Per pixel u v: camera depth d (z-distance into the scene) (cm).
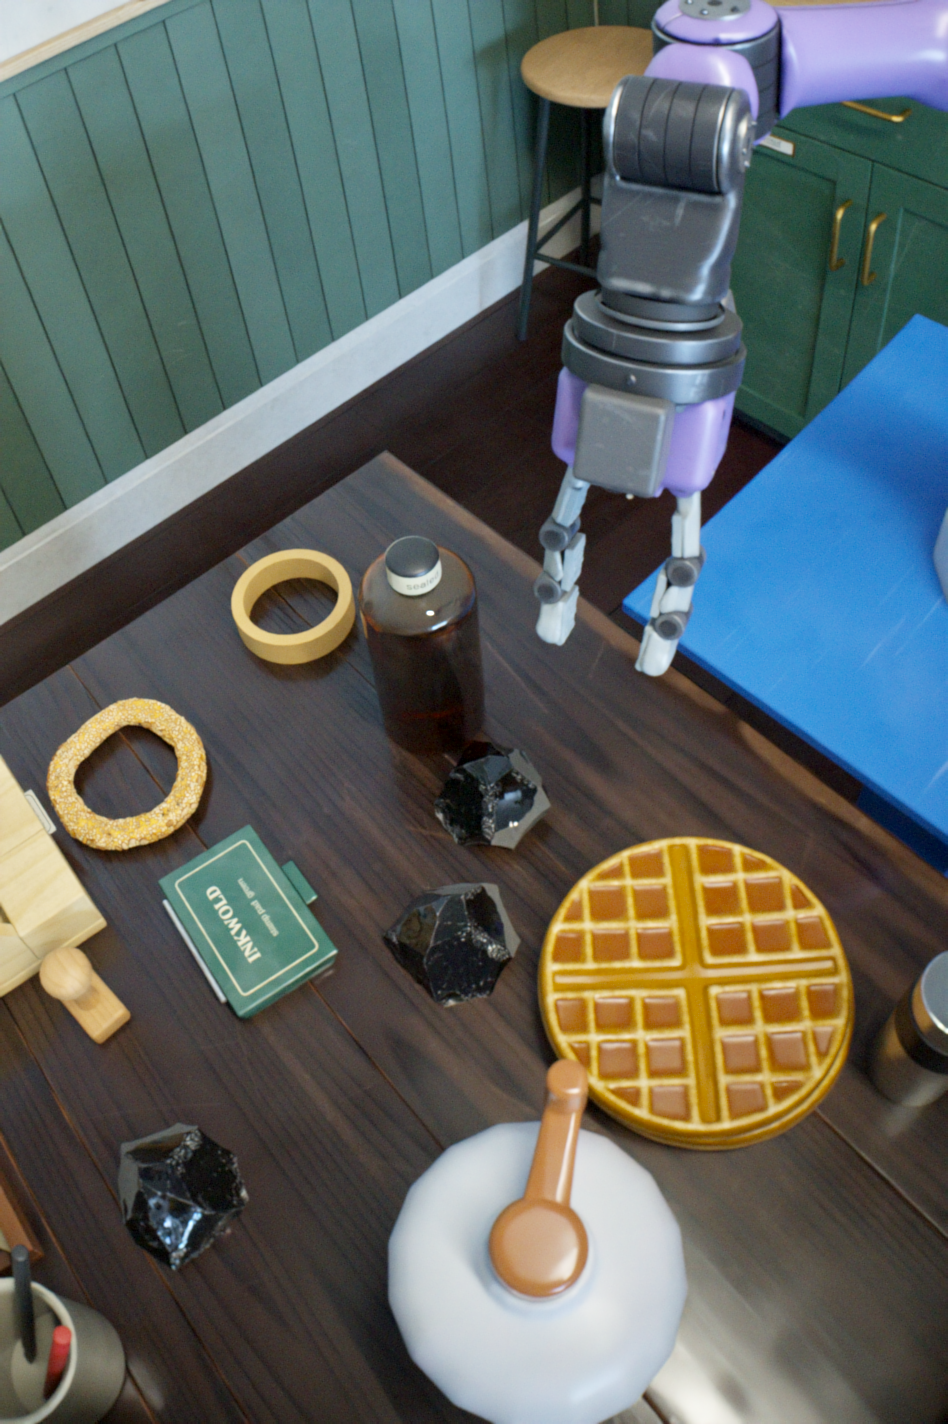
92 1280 53.5
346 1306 49.4
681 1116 49.0
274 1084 59.7
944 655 62.9
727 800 64.6
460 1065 57.7
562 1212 35.7
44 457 206.4
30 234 182.9
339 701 78.9
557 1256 34.6
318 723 77.9
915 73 37.7
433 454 222.2
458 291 244.7
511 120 229.7
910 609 66.1
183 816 73.8
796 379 179.0
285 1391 47.0
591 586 187.6
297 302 221.6
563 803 68.0
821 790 62.9
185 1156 55.2
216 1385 47.9
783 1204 46.8
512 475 212.1
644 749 69.1
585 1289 35.3
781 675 65.9
